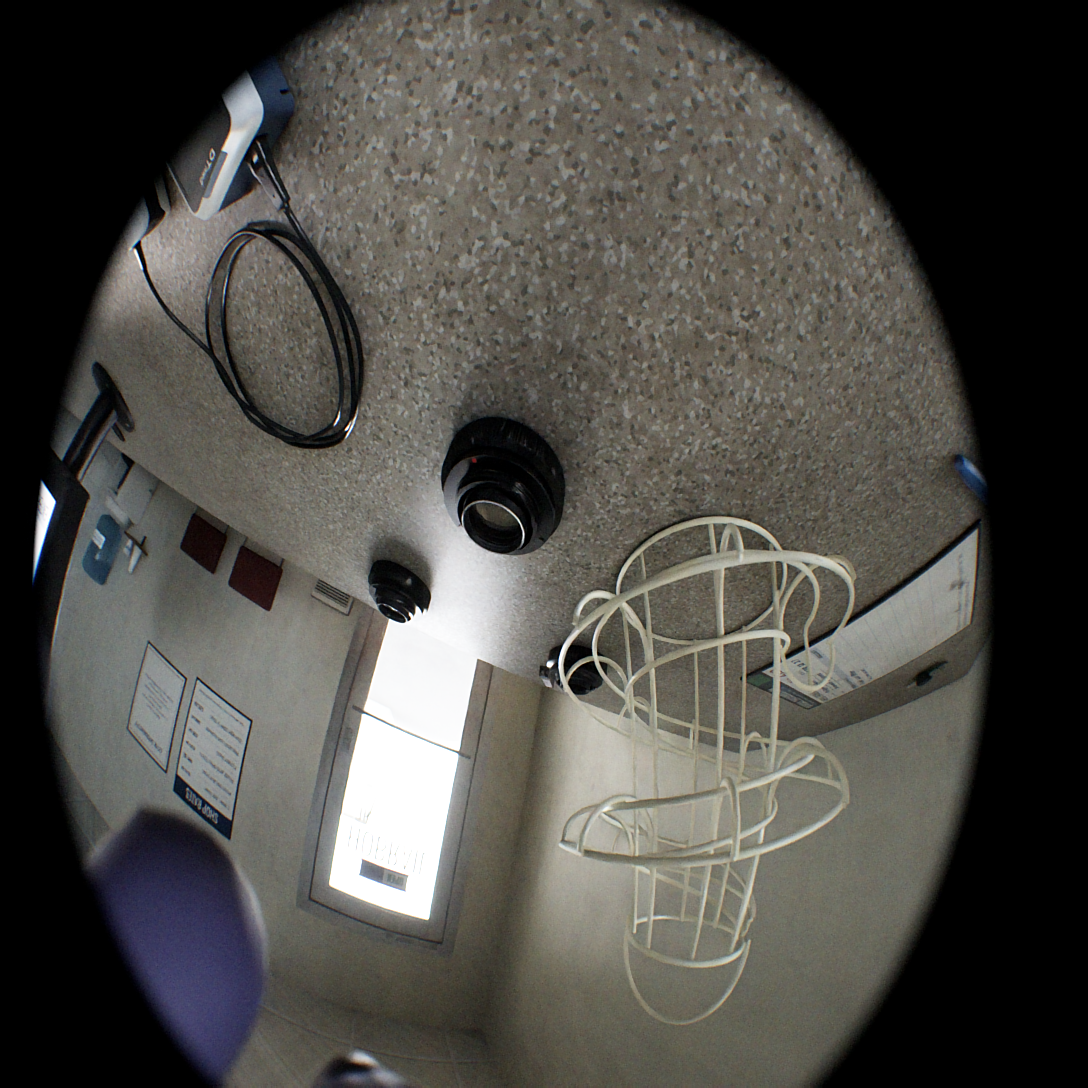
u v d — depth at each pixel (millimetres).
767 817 100
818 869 308
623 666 339
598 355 105
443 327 108
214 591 1296
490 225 74
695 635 247
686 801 104
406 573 279
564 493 161
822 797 366
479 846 1622
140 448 192
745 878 479
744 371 84
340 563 314
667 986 514
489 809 1717
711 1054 282
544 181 59
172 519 1185
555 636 318
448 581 283
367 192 62
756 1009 266
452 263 86
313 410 151
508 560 234
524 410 134
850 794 299
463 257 84
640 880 802
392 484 195
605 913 873
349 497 215
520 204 67
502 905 1548
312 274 85
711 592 196
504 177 60
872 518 88
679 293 75
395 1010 1053
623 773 1086
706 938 495
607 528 181
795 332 61
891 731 239
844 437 74
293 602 1552
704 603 208
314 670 1516
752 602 188
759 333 70
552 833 1399
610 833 1028
